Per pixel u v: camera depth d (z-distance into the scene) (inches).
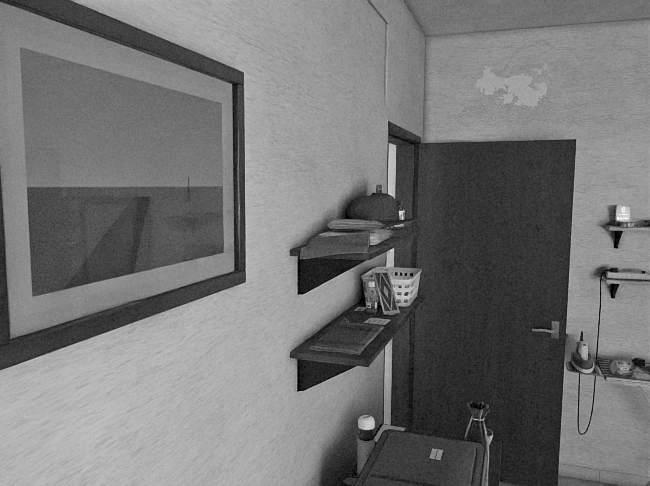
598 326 128.32
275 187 55.71
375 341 65.43
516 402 131.06
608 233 129.06
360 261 60.22
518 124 133.11
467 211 131.96
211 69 41.74
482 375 134.02
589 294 131.68
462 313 134.77
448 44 136.55
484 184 129.66
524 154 125.18
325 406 73.96
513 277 128.72
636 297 128.46
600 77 126.44
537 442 129.79
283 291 58.75
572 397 135.20
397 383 144.45
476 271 132.34
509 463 133.12
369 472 66.45
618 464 133.28
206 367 44.41
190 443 42.62
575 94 128.46
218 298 45.78
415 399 142.19
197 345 43.00
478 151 129.56
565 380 135.34
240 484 51.00
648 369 119.20
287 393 60.99
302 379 63.90
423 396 141.16
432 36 137.60
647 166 125.12
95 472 32.84
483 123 135.69
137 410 36.34
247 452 52.12
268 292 55.14
